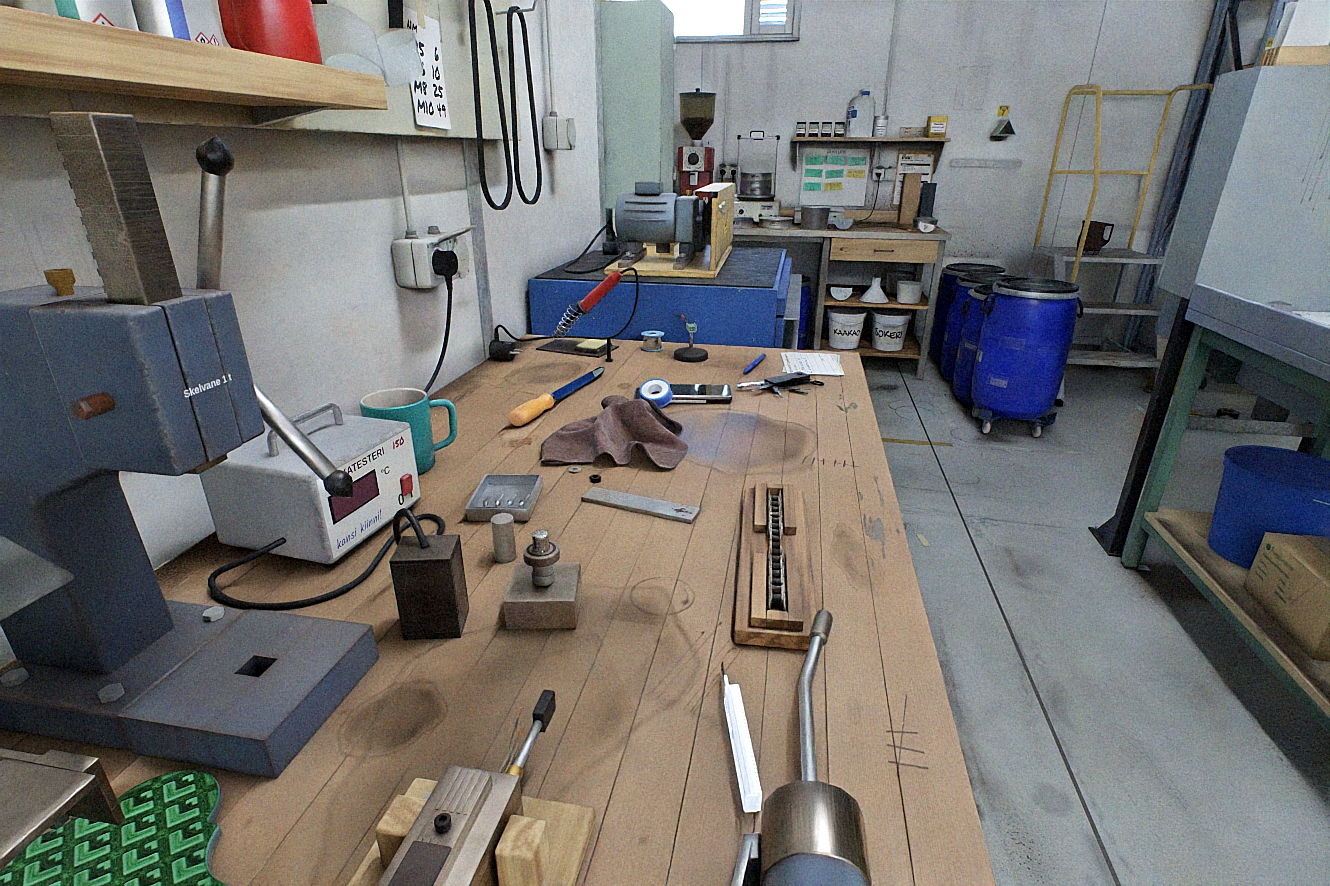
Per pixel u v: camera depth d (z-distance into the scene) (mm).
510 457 930
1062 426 3506
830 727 496
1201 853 1358
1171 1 3825
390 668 549
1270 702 1737
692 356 1356
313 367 898
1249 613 1711
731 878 392
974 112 4202
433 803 375
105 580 483
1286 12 1789
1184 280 2043
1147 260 3796
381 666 551
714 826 423
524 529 753
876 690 531
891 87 4228
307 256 870
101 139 348
